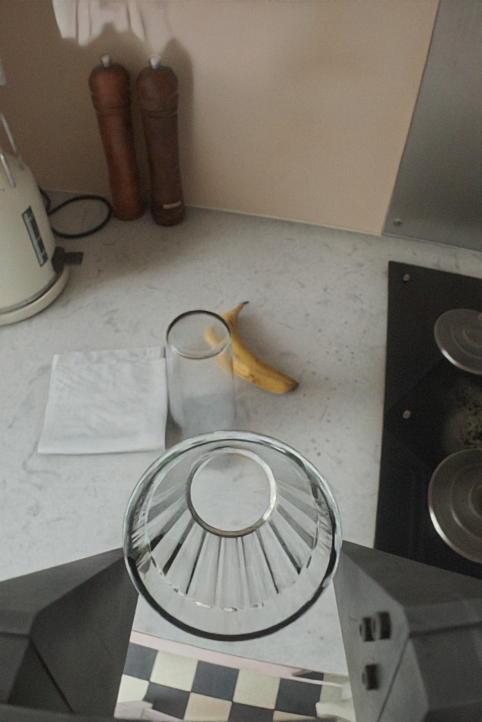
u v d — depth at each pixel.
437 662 0.072
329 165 0.709
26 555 0.469
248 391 0.598
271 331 0.656
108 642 0.123
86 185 0.833
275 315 0.674
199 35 0.592
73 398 0.582
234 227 0.789
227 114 0.679
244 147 0.716
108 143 0.685
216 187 0.785
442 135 0.630
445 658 0.072
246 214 0.811
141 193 0.778
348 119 0.644
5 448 0.542
